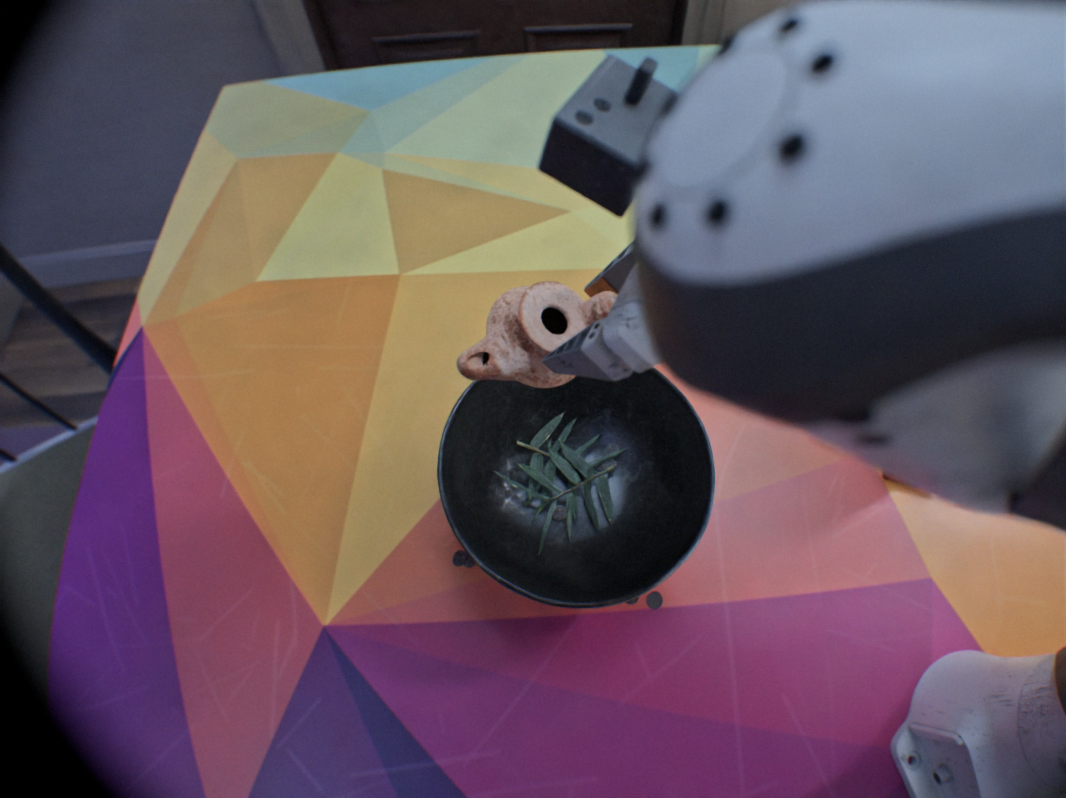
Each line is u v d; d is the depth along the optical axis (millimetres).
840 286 88
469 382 672
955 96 79
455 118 936
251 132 917
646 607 545
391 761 468
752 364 104
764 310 98
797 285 93
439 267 764
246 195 835
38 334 1646
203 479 599
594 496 597
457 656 517
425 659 515
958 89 79
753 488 610
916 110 82
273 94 976
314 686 497
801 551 575
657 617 540
